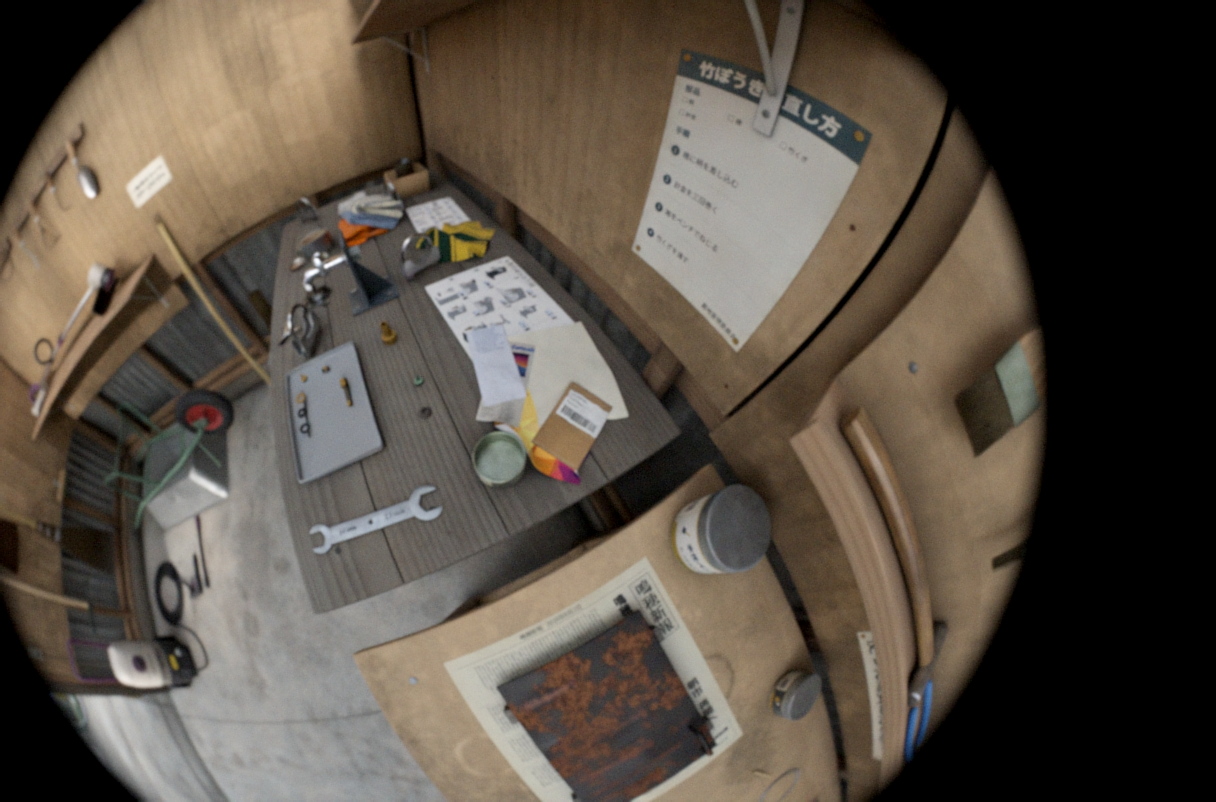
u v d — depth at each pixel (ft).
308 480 1.376
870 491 0.391
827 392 0.533
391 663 0.957
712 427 1.526
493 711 0.860
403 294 2.058
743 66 0.343
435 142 2.847
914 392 0.307
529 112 1.331
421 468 1.460
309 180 2.788
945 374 0.196
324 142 2.483
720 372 1.137
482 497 1.393
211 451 3.851
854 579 0.574
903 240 0.240
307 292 2.144
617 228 1.321
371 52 1.746
